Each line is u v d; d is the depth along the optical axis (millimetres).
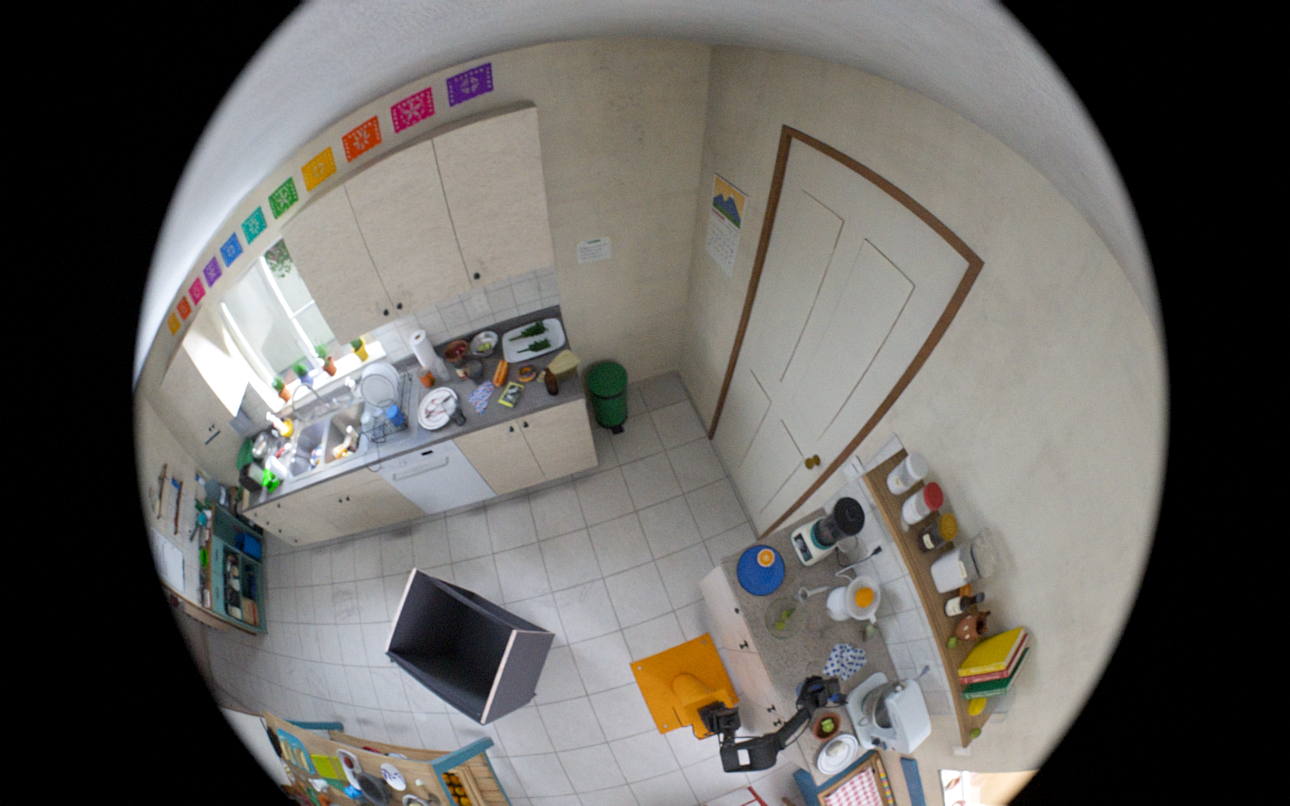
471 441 1701
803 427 1502
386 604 1745
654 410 2787
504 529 2200
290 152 434
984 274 492
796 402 1500
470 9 171
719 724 873
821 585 1227
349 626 1549
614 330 2339
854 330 1042
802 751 805
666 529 2264
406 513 1978
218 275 526
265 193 552
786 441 1657
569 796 1145
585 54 940
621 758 1364
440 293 1286
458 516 2218
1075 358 271
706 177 1586
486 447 1789
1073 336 266
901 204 679
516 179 1066
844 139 739
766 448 1872
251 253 678
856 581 1052
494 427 1693
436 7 120
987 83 92
